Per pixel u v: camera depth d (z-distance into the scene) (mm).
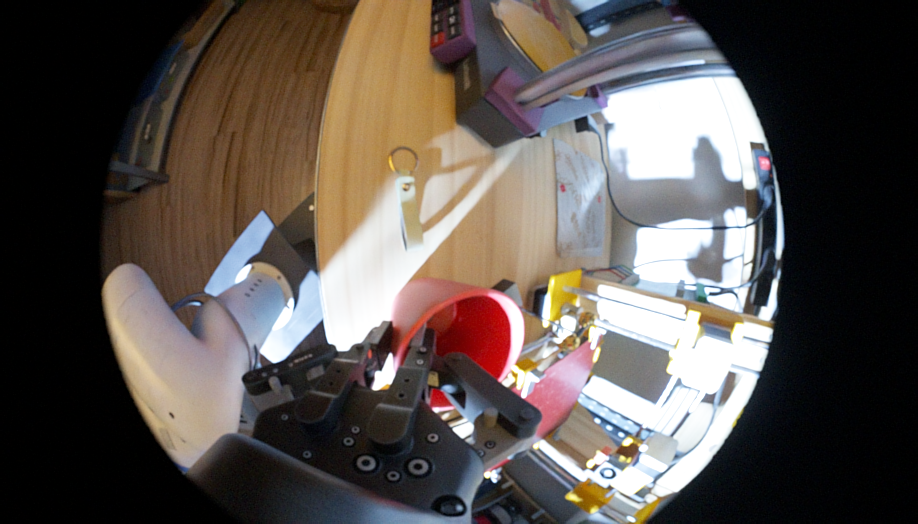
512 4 143
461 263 240
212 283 237
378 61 170
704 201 182
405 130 196
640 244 354
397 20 164
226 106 487
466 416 78
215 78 386
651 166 299
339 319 190
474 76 163
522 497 493
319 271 179
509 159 254
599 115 322
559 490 377
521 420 53
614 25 207
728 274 126
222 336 110
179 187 429
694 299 123
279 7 395
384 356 121
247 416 463
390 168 195
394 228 204
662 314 119
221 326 117
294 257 313
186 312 488
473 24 145
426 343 120
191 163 450
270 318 223
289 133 684
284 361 78
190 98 326
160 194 351
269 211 698
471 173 233
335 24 621
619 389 353
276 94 608
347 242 187
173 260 444
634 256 370
